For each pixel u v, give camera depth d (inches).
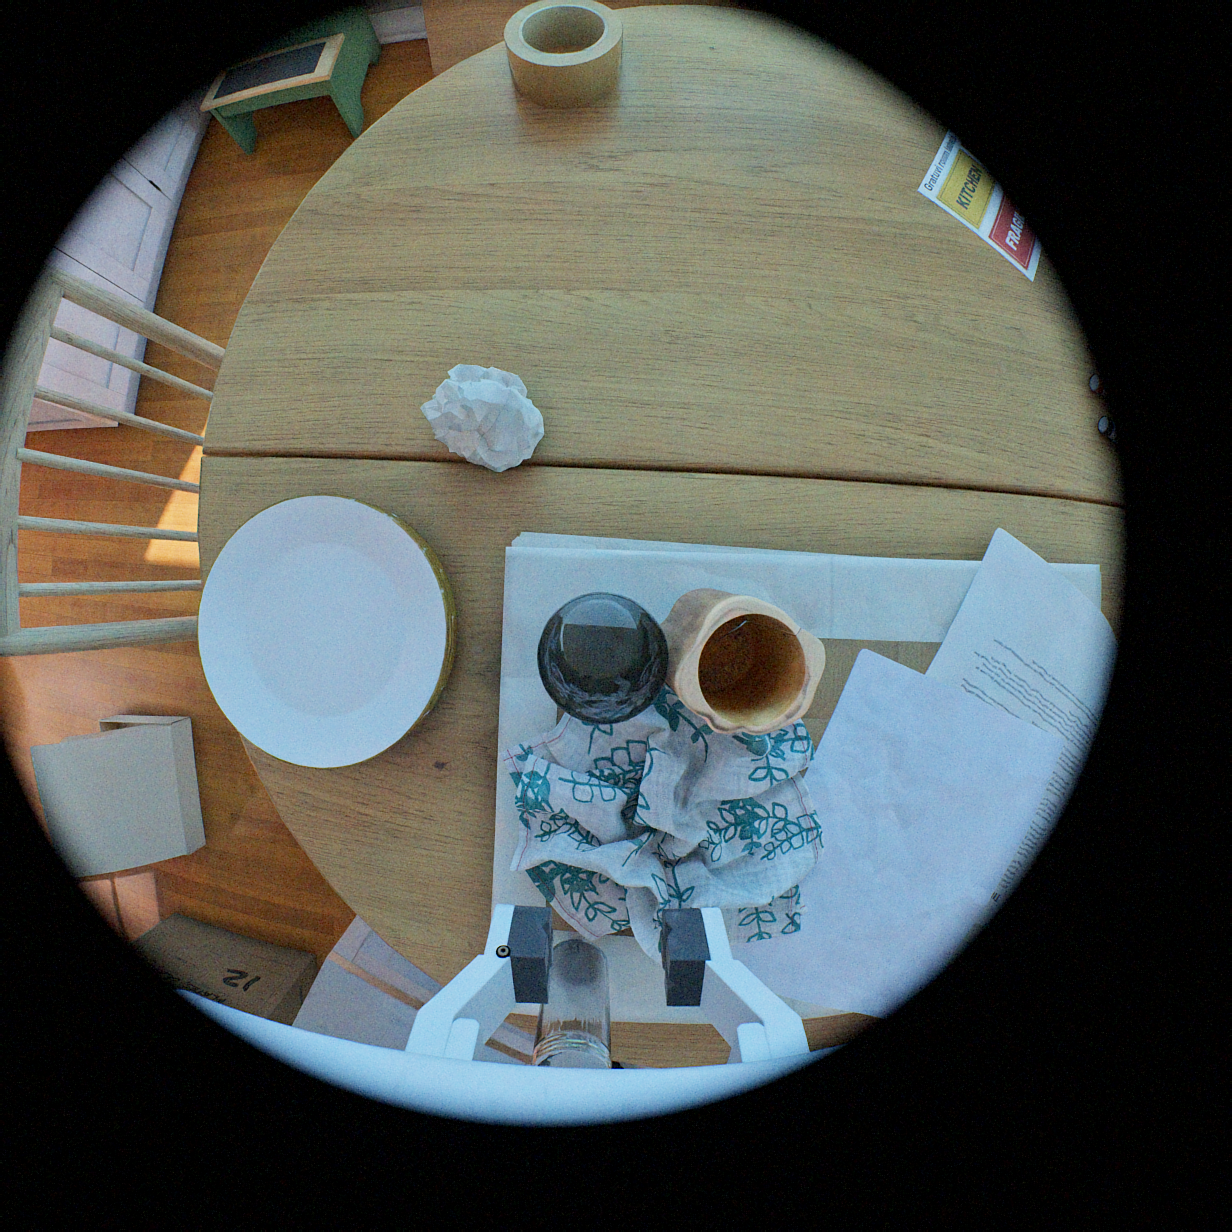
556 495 15.99
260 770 16.31
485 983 3.96
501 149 16.94
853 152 15.82
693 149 16.32
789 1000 13.52
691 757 14.00
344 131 50.86
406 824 15.77
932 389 15.14
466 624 15.99
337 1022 20.31
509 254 16.64
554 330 16.33
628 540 15.43
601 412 16.03
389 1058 3.01
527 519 16.03
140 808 42.09
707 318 15.92
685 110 16.45
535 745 14.65
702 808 13.98
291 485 16.80
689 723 14.15
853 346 15.45
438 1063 3.00
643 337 16.06
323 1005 20.42
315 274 17.25
